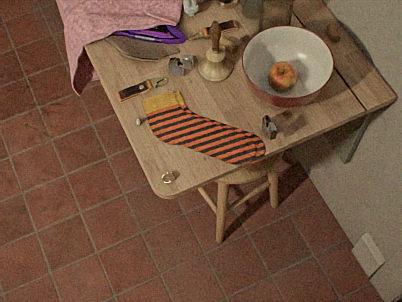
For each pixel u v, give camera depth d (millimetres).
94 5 1367
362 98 1250
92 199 1964
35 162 2038
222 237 1841
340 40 1330
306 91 1238
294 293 1792
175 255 1860
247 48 1210
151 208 1943
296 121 1225
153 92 1270
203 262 1847
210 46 1330
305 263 1839
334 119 1225
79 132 2096
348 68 1290
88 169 2021
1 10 2395
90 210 1944
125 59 1317
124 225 1916
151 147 1202
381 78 1275
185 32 1352
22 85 2204
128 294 1801
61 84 2203
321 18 1364
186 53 1321
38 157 2048
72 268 1845
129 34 1329
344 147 1566
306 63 1261
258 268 1834
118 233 1902
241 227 1903
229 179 1482
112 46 1337
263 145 1196
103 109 2143
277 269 1831
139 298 1794
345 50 1315
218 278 1821
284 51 1272
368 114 1373
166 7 1369
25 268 1849
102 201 1960
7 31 2341
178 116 1233
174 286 1811
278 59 1276
